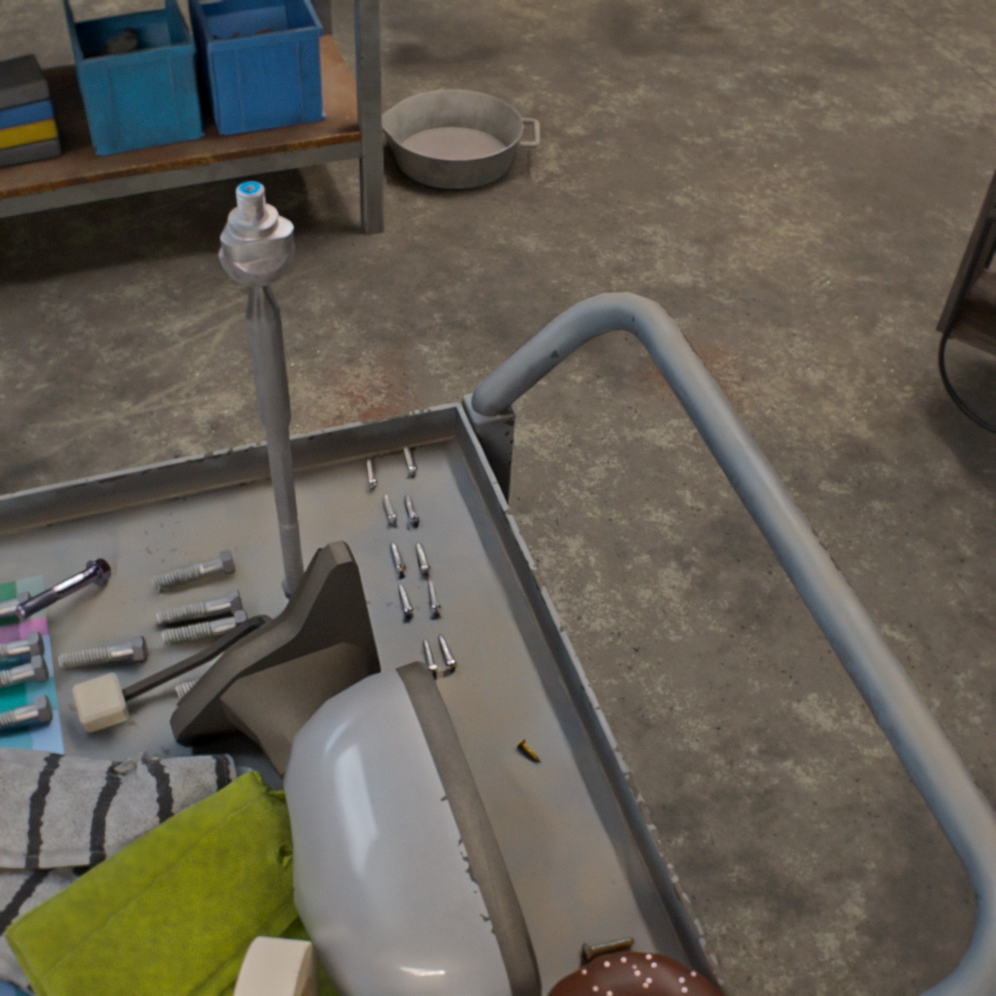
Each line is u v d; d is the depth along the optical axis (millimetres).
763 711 1718
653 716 1705
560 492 1989
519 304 2315
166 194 2518
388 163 2630
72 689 691
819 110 2895
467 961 502
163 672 687
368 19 2102
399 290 2327
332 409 2095
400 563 762
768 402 2162
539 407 2123
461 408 824
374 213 2413
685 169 2673
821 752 1676
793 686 1750
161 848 579
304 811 550
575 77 2936
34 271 2324
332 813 540
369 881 519
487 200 2549
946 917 1511
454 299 2316
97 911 558
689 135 2775
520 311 2301
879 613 1848
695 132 2786
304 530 783
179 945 560
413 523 787
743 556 1914
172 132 2202
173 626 726
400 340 2227
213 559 748
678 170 2668
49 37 2992
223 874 585
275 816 615
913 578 1899
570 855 638
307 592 619
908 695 559
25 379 2113
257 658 632
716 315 2323
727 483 2021
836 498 2010
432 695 574
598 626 1808
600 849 641
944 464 2078
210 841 589
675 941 607
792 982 1448
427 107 2692
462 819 532
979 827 513
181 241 2407
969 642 1817
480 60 2973
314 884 533
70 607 731
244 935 576
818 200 2619
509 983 506
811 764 1662
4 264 2336
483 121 2711
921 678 1768
